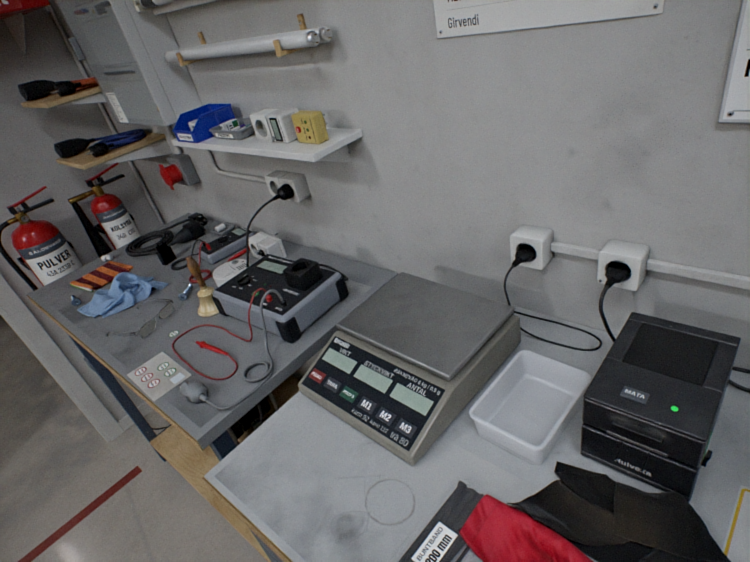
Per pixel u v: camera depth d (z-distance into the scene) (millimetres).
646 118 667
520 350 910
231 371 1032
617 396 621
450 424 802
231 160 1468
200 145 1228
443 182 967
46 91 1546
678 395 605
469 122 852
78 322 1345
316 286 1104
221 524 1752
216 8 1127
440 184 975
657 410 593
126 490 1969
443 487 710
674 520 594
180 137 1268
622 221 770
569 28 668
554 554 592
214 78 1288
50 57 1719
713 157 642
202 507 1828
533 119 773
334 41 951
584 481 664
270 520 723
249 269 1239
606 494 643
